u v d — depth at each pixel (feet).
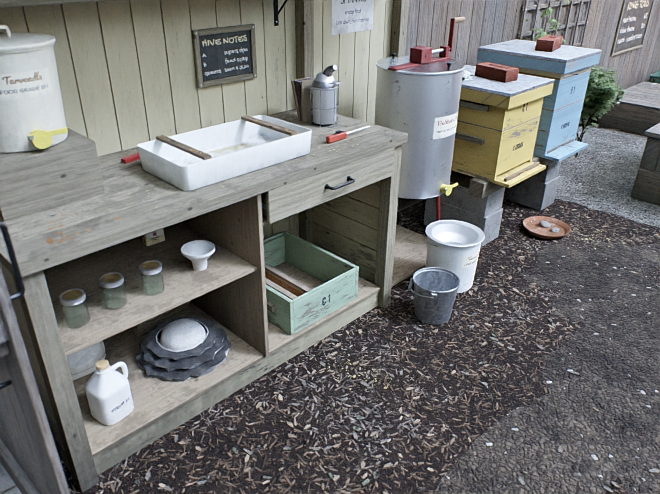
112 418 6.269
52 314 5.021
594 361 7.906
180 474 6.188
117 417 6.316
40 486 4.881
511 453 6.474
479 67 10.197
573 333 8.470
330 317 8.182
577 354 8.037
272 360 7.625
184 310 8.131
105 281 5.883
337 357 7.942
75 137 5.701
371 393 7.316
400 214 12.107
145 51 6.836
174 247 7.197
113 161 6.703
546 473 6.234
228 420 6.887
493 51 11.121
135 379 6.980
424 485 6.086
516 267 10.174
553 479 6.165
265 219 6.581
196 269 6.689
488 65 10.257
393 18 9.698
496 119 9.573
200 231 7.510
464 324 8.649
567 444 6.596
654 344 8.250
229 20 7.504
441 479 6.154
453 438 6.664
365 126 8.041
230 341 7.653
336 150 7.114
